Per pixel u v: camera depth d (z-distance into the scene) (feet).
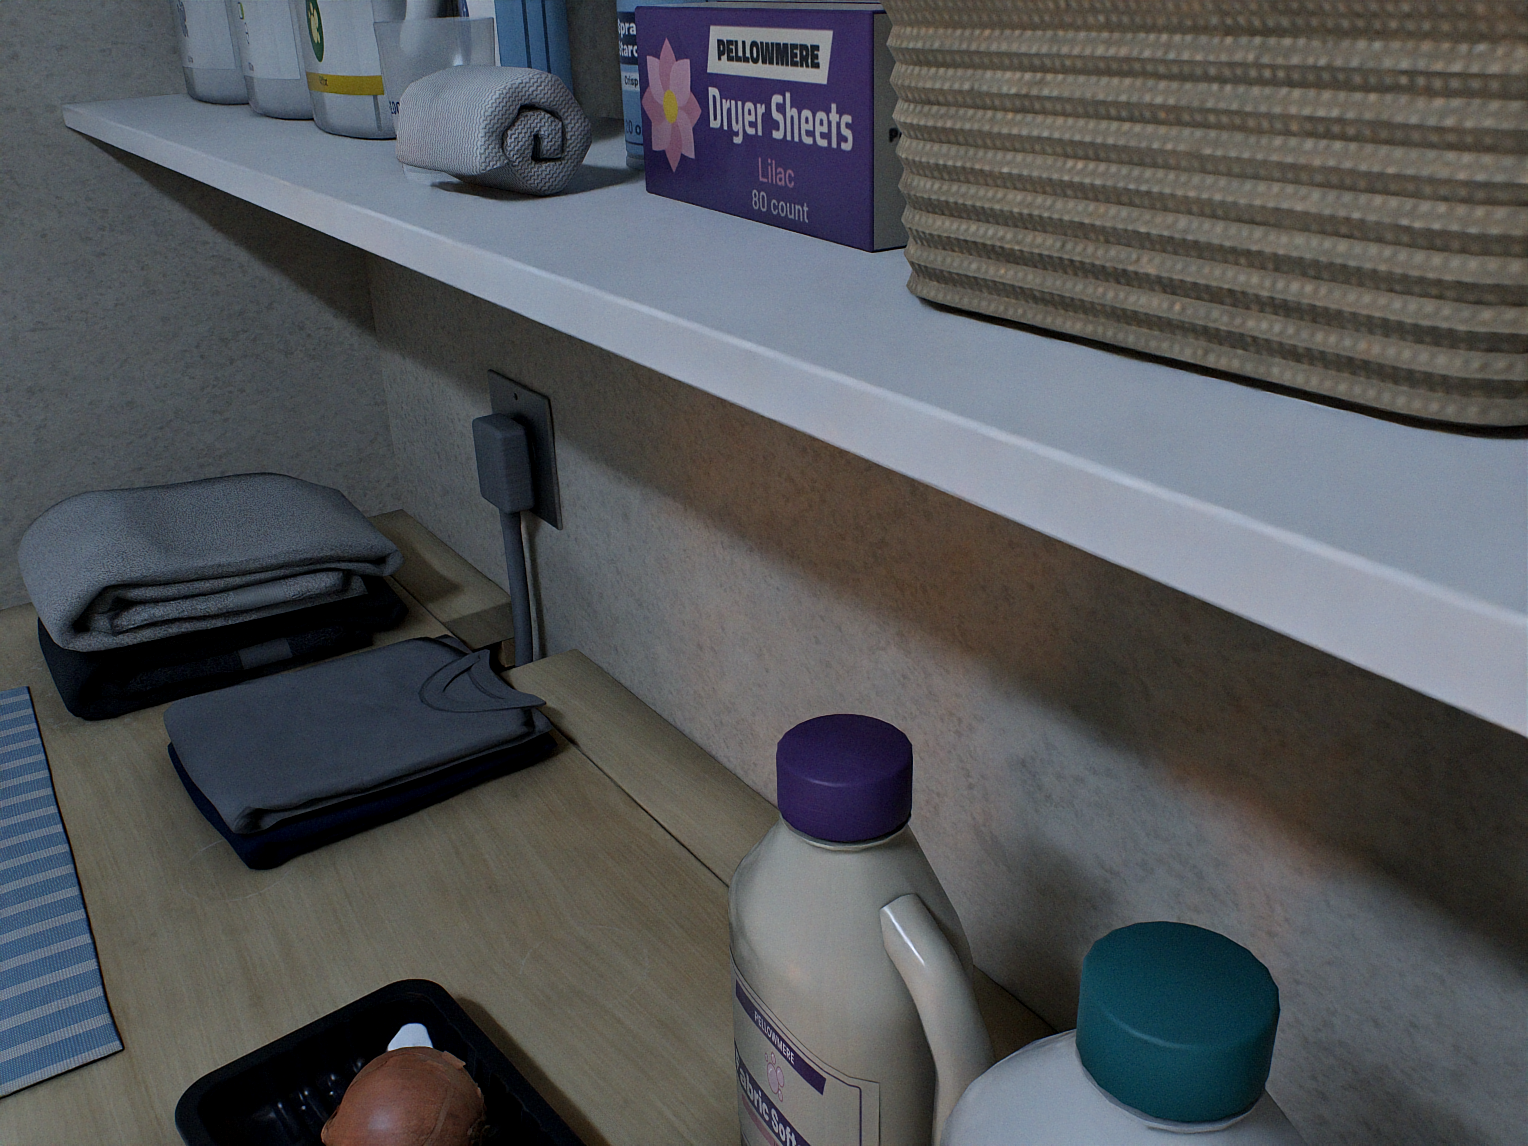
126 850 2.971
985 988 2.490
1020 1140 1.317
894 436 0.999
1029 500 0.895
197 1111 2.146
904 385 1.006
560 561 3.736
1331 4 0.808
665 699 3.402
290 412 4.484
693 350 1.209
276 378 4.420
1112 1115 1.235
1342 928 1.803
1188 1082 1.167
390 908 2.760
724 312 1.233
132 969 2.610
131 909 2.780
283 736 3.190
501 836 2.979
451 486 4.330
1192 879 2.016
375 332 4.561
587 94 2.921
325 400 4.539
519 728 3.201
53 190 3.871
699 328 1.194
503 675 3.657
